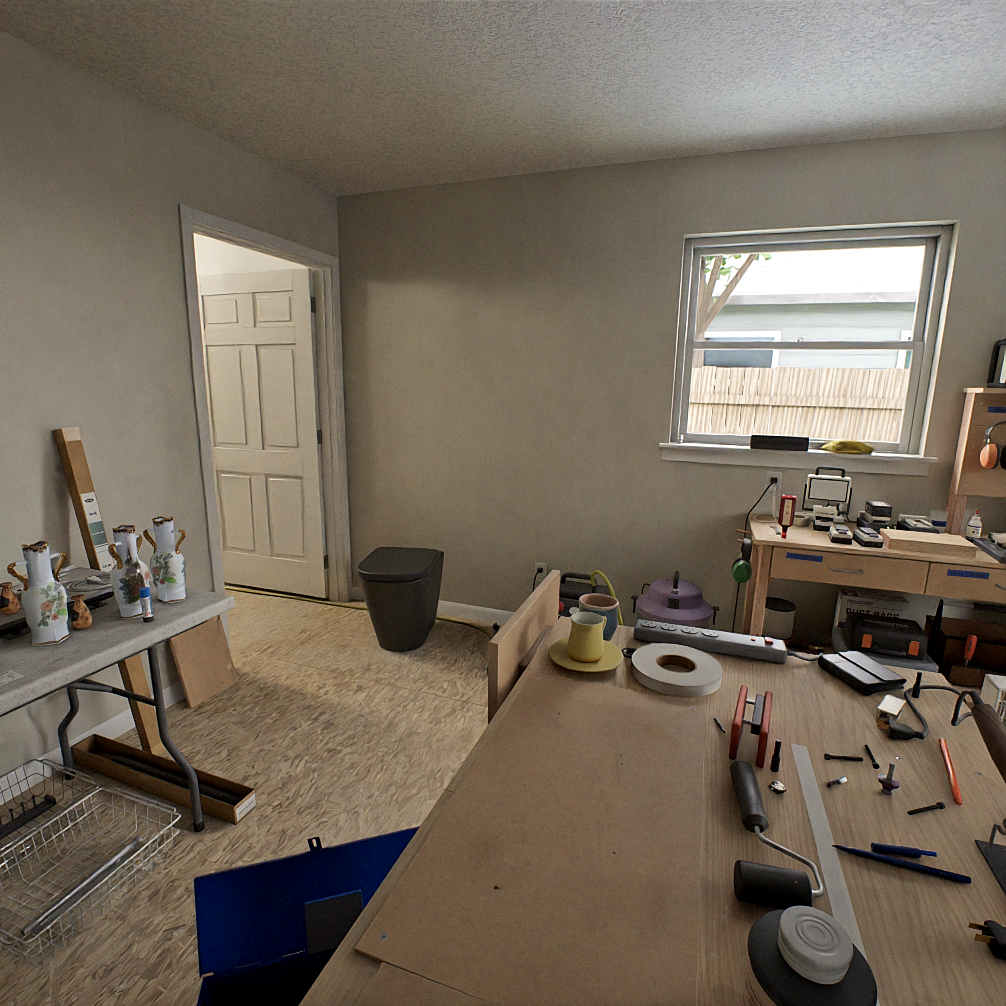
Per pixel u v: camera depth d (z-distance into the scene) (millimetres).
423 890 577
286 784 1940
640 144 2407
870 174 2298
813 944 400
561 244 2784
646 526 2910
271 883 1184
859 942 527
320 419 3379
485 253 2924
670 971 497
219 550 2579
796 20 1550
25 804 1801
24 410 1786
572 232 2755
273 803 1849
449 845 636
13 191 1694
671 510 2851
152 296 2169
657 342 2719
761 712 818
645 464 2851
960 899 572
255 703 2431
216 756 2076
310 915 1171
